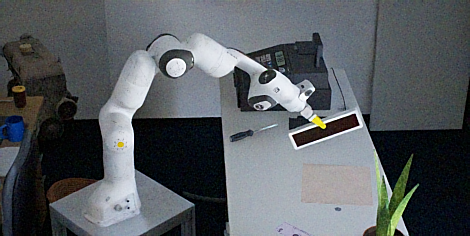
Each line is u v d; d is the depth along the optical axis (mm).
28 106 3958
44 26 6823
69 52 6353
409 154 5026
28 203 3185
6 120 3651
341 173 3043
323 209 2842
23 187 3077
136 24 4965
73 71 6047
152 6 4915
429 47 5066
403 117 5248
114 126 2782
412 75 5135
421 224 4380
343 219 2790
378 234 2483
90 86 5827
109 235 2871
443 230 4333
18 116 3673
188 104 5248
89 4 7291
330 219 2789
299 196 2912
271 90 2890
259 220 2781
